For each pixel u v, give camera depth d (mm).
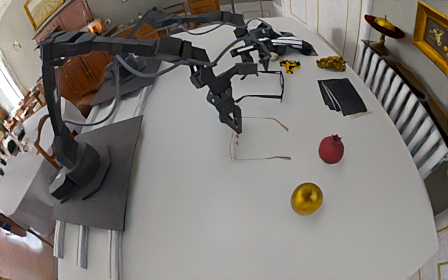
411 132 407
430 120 296
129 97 751
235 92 627
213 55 822
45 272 911
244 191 419
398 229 254
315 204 316
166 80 763
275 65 693
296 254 309
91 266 330
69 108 1395
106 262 340
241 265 318
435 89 323
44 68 223
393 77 477
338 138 369
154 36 2320
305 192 336
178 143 538
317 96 555
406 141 478
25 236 1199
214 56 814
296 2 1539
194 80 409
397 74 459
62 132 360
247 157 471
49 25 1821
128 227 402
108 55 2324
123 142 534
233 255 335
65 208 416
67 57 247
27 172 863
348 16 804
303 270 283
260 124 526
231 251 341
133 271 327
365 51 615
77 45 224
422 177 373
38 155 944
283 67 677
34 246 1116
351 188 362
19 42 1687
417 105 374
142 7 2239
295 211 341
